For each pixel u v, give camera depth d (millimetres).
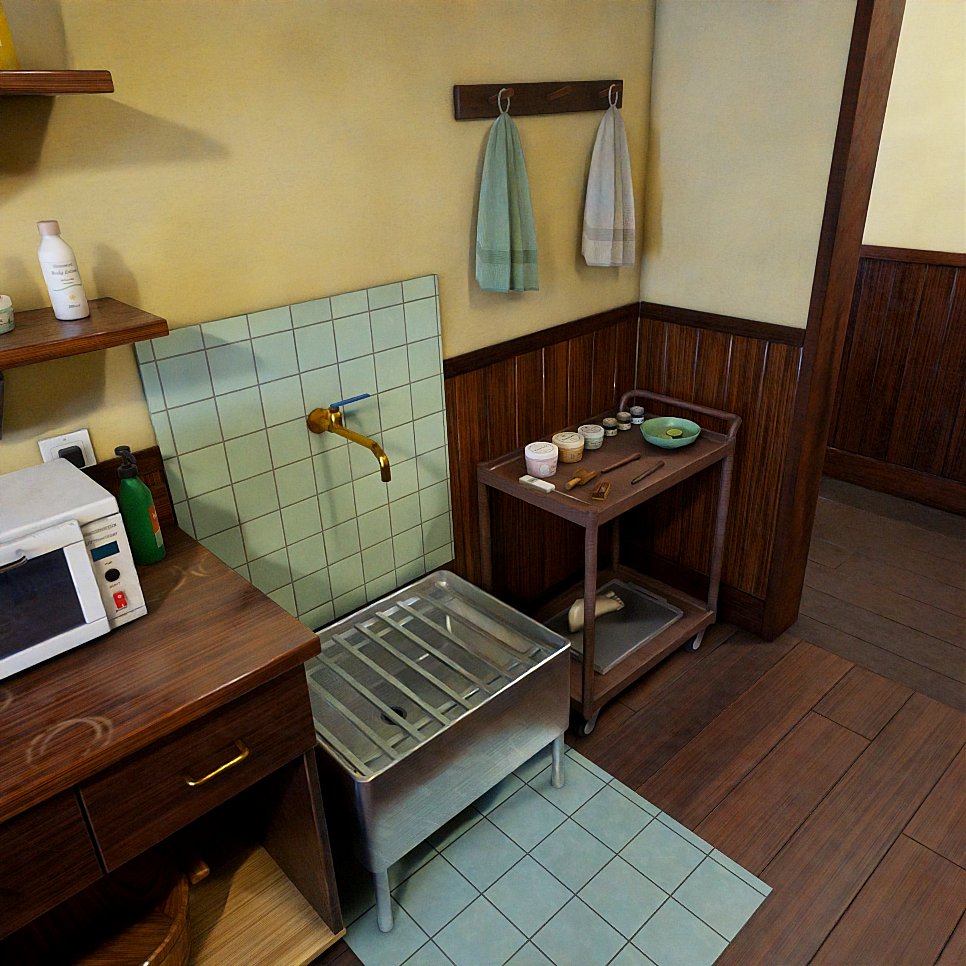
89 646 1286
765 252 2187
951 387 3169
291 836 1631
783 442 2329
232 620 1334
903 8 1908
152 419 1563
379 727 2008
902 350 3257
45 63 1285
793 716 2291
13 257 1333
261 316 1650
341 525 1964
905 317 3208
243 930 1648
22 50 1261
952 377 3155
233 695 1203
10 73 1054
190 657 1249
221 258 1571
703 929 1724
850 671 2457
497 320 2139
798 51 1964
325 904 1607
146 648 1275
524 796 2059
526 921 1753
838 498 3472
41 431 1442
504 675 1832
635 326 2565
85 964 1582
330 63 1606
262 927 1652
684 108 2225
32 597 1365
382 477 1676
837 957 1667
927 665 2472
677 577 2793
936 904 1767
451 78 1811
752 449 2413
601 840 1932
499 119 1855
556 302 2279
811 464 2374
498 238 1931
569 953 1686
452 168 1887
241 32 1473
